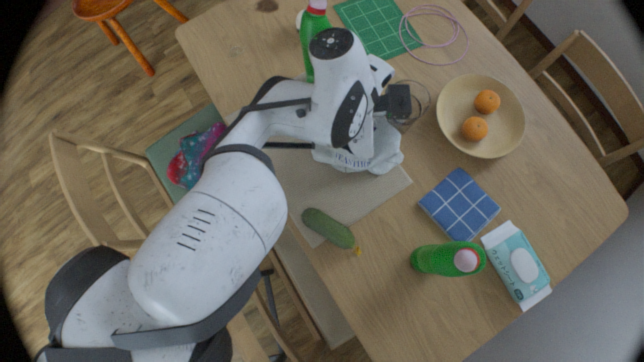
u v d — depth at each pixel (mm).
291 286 984
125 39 1373
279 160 759
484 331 667
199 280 254
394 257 707
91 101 1594
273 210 319
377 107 614
